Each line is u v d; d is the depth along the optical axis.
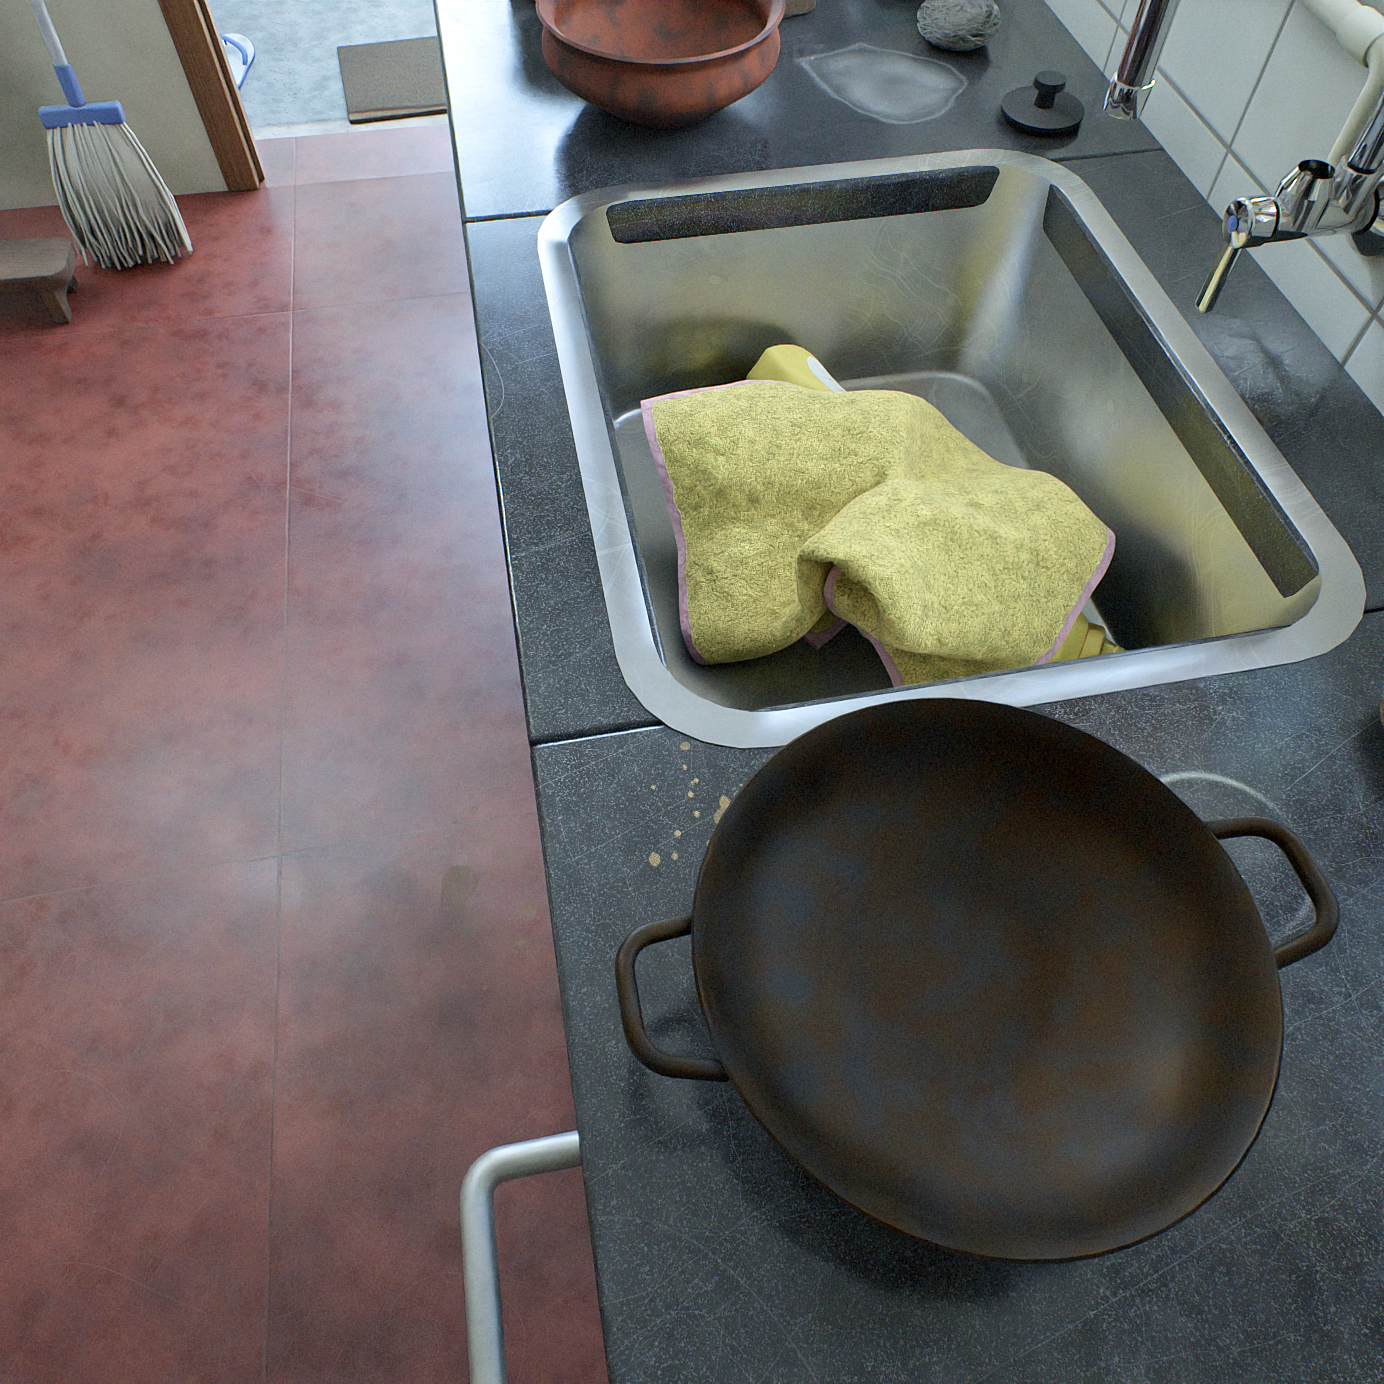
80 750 1.542
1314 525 0.641
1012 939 0.489
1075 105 0.898
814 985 0.467
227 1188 1.218
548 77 0.934
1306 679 0.578
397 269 2.198
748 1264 0.416
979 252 0.918
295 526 1.793
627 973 0.409
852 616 0.738
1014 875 0.497
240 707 1.587
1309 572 0.628
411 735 1.563
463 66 0.942
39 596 1.701
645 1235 0.422
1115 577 0.829
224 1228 1.195
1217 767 0.546
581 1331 1.143
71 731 1.560
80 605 1.692
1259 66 0.761
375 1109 1.268
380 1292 1.162
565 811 0.527
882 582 0.693
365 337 2.074
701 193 0.836
